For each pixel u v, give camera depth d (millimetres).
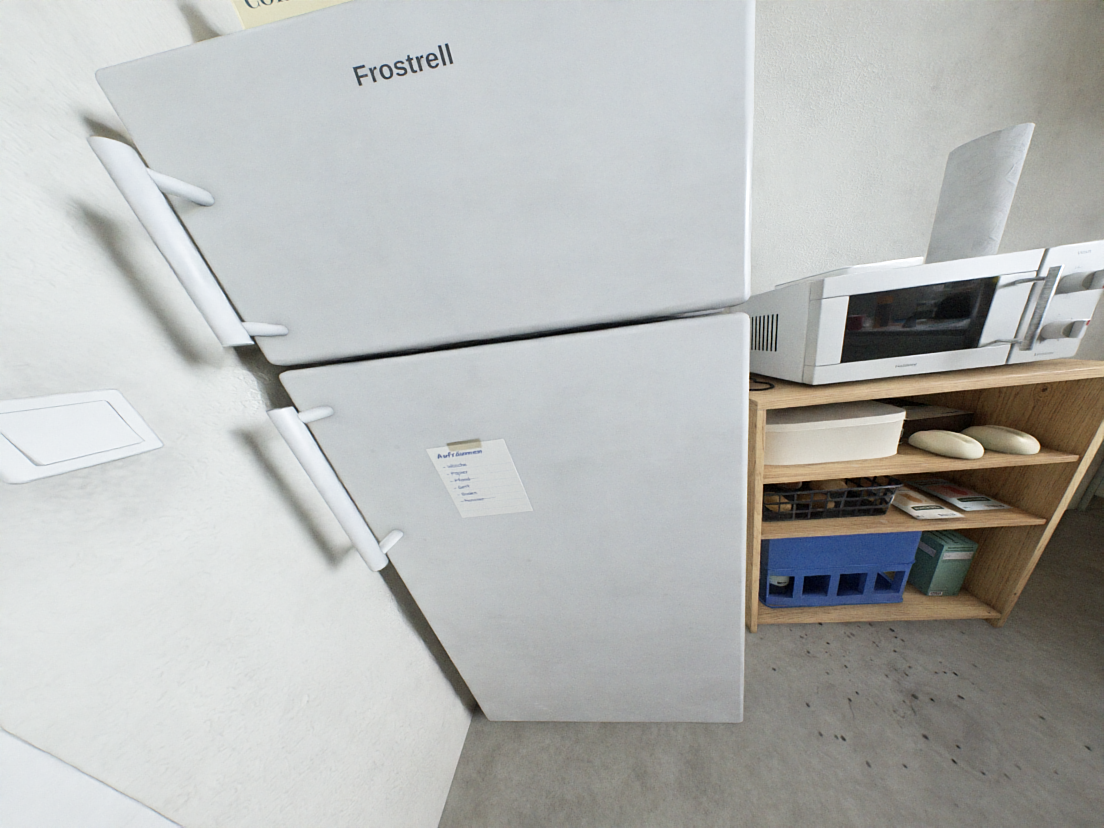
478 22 224
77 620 231
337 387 351
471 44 229
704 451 356
